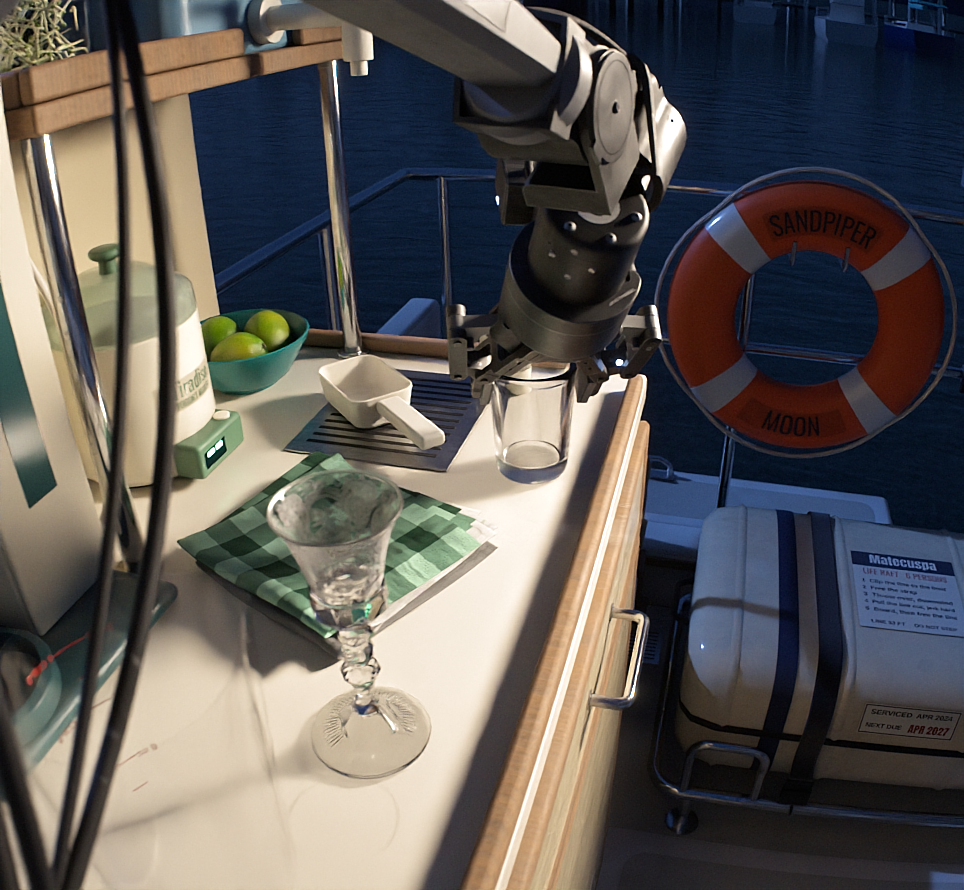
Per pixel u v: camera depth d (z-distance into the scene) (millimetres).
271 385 794
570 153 348
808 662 1176
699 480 2015
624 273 429
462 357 526
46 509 452
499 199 517
